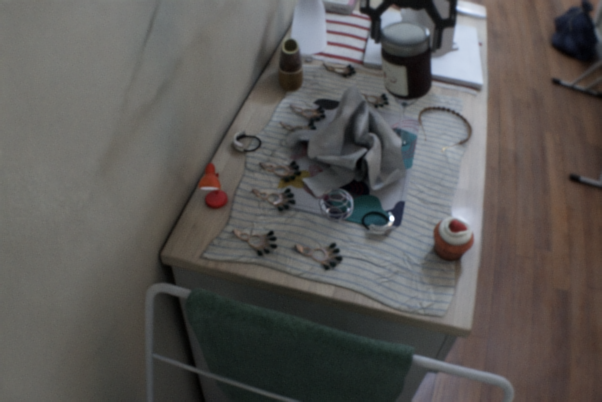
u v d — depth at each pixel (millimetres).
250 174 1138
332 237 1037
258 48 1306
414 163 1170
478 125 1263
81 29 598
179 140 984
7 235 562
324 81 1353
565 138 2575
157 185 939
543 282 2007
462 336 930
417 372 1074
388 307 942
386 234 1044
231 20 1076
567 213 2242
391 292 960
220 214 1071
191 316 822
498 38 3186
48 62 556
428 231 1050
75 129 649
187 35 896
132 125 795
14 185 555
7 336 594
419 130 1241
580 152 2511
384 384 790
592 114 2731
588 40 2977
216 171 1145
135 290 947
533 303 1946
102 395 893
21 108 533
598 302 1941
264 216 1068
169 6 800
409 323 945
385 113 1272
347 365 791
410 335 982
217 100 1123
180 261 1006
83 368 807
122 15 677
